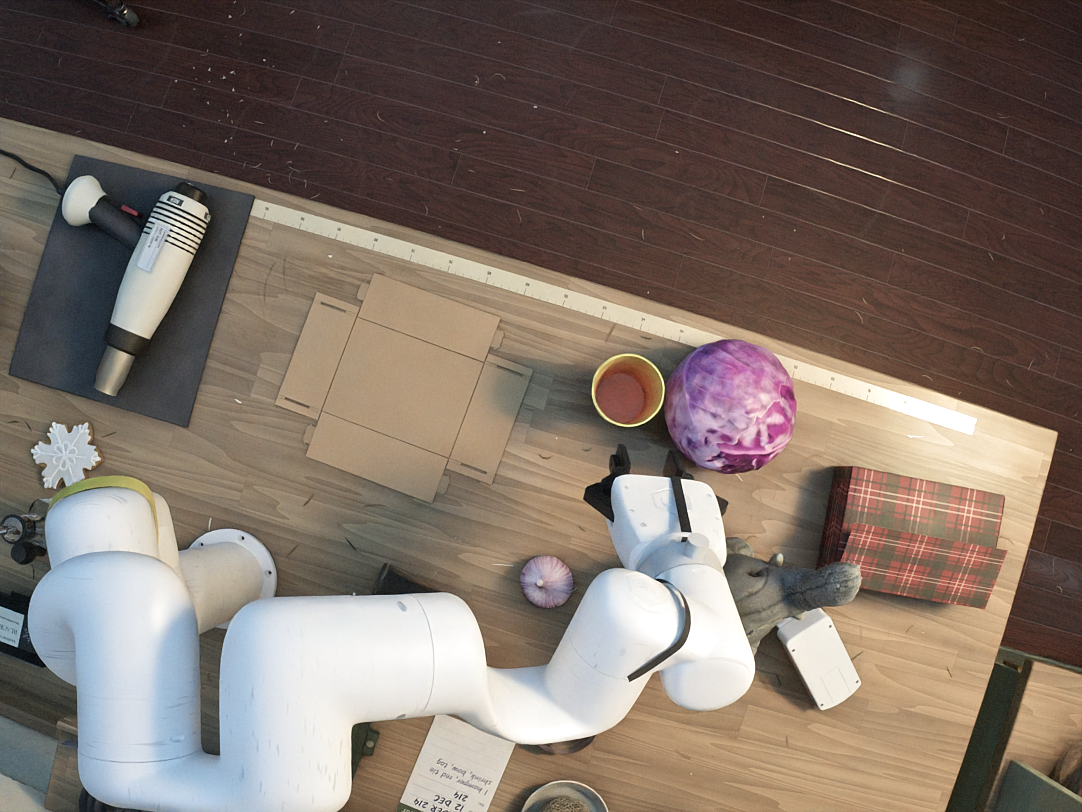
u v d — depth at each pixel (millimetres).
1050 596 2022
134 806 562
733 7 2112
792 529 1148
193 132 2110
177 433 1164
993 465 1149
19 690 1134
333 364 1164
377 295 1168
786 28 2108
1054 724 1186
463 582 1149
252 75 2116
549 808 1084
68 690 1146
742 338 1162
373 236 1175
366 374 1163
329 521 1155
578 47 2110
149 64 2122
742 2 2113
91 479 795
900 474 1150
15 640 1134
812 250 2076
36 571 1155
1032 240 2072
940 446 1151
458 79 2109
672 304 2072
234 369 1168
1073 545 2029
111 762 563
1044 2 2107
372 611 596
